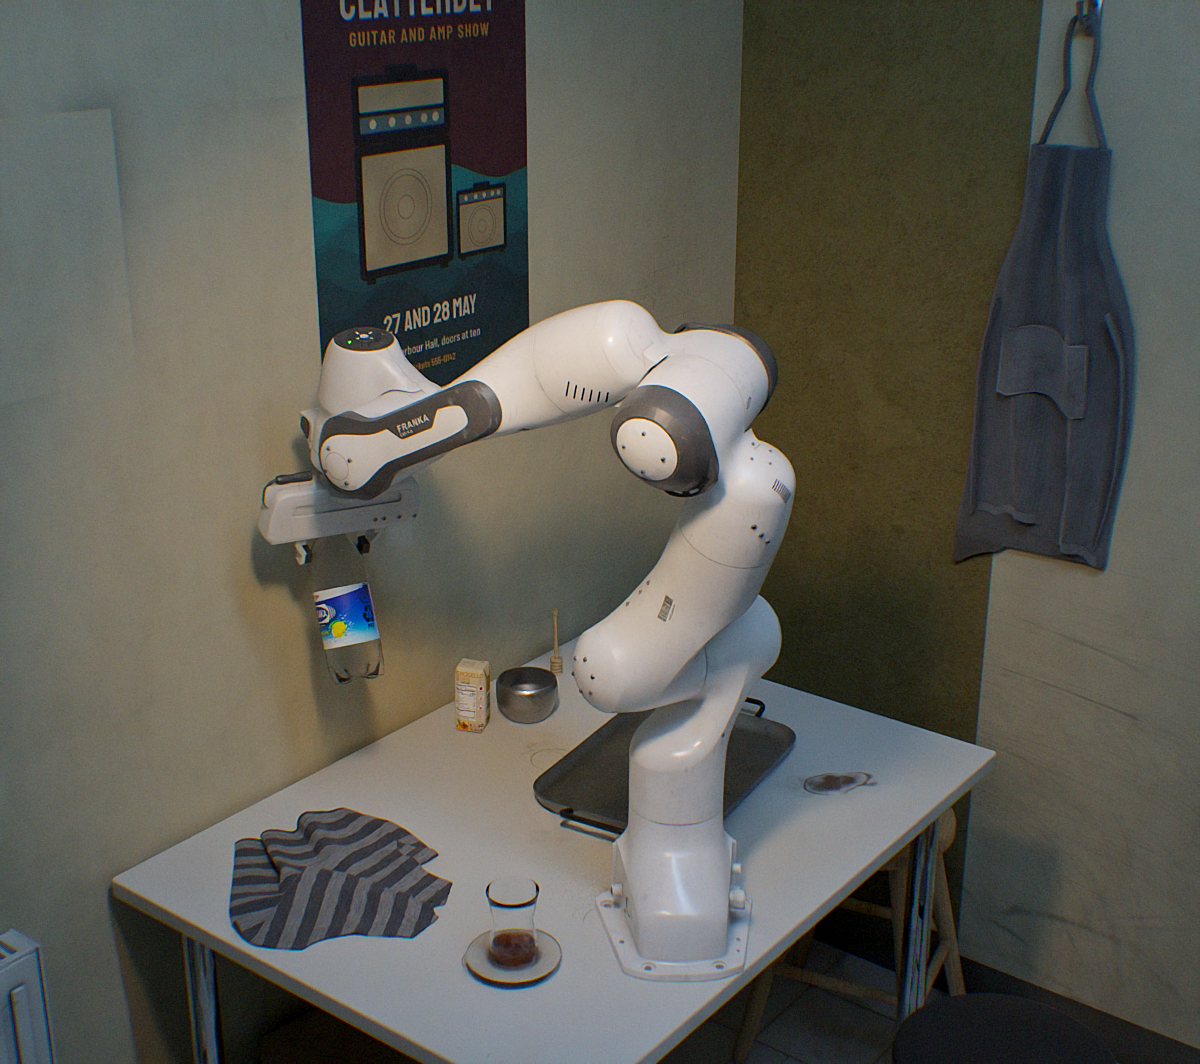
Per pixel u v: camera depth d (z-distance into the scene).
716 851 1.914
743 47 2.767
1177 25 2.333
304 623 2.242
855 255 2.747
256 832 2.153
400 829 2.143
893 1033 2.944
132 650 2.017
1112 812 2.741
